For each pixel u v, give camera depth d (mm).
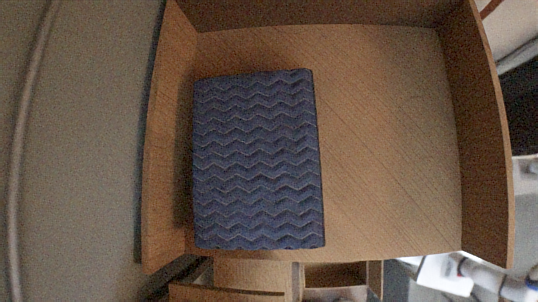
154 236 389
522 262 1737
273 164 416
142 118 439
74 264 253
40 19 199
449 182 458
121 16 356
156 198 406
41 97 221
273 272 619
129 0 371
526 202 1841
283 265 620
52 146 239
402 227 456
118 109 368
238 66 557
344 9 492
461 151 456
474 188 407
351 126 504
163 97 438
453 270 1149
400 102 500
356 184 483
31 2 189
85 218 286
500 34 543
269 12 513
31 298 179
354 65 526
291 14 520
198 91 454
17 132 178
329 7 489
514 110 730
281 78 439
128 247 374
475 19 371
